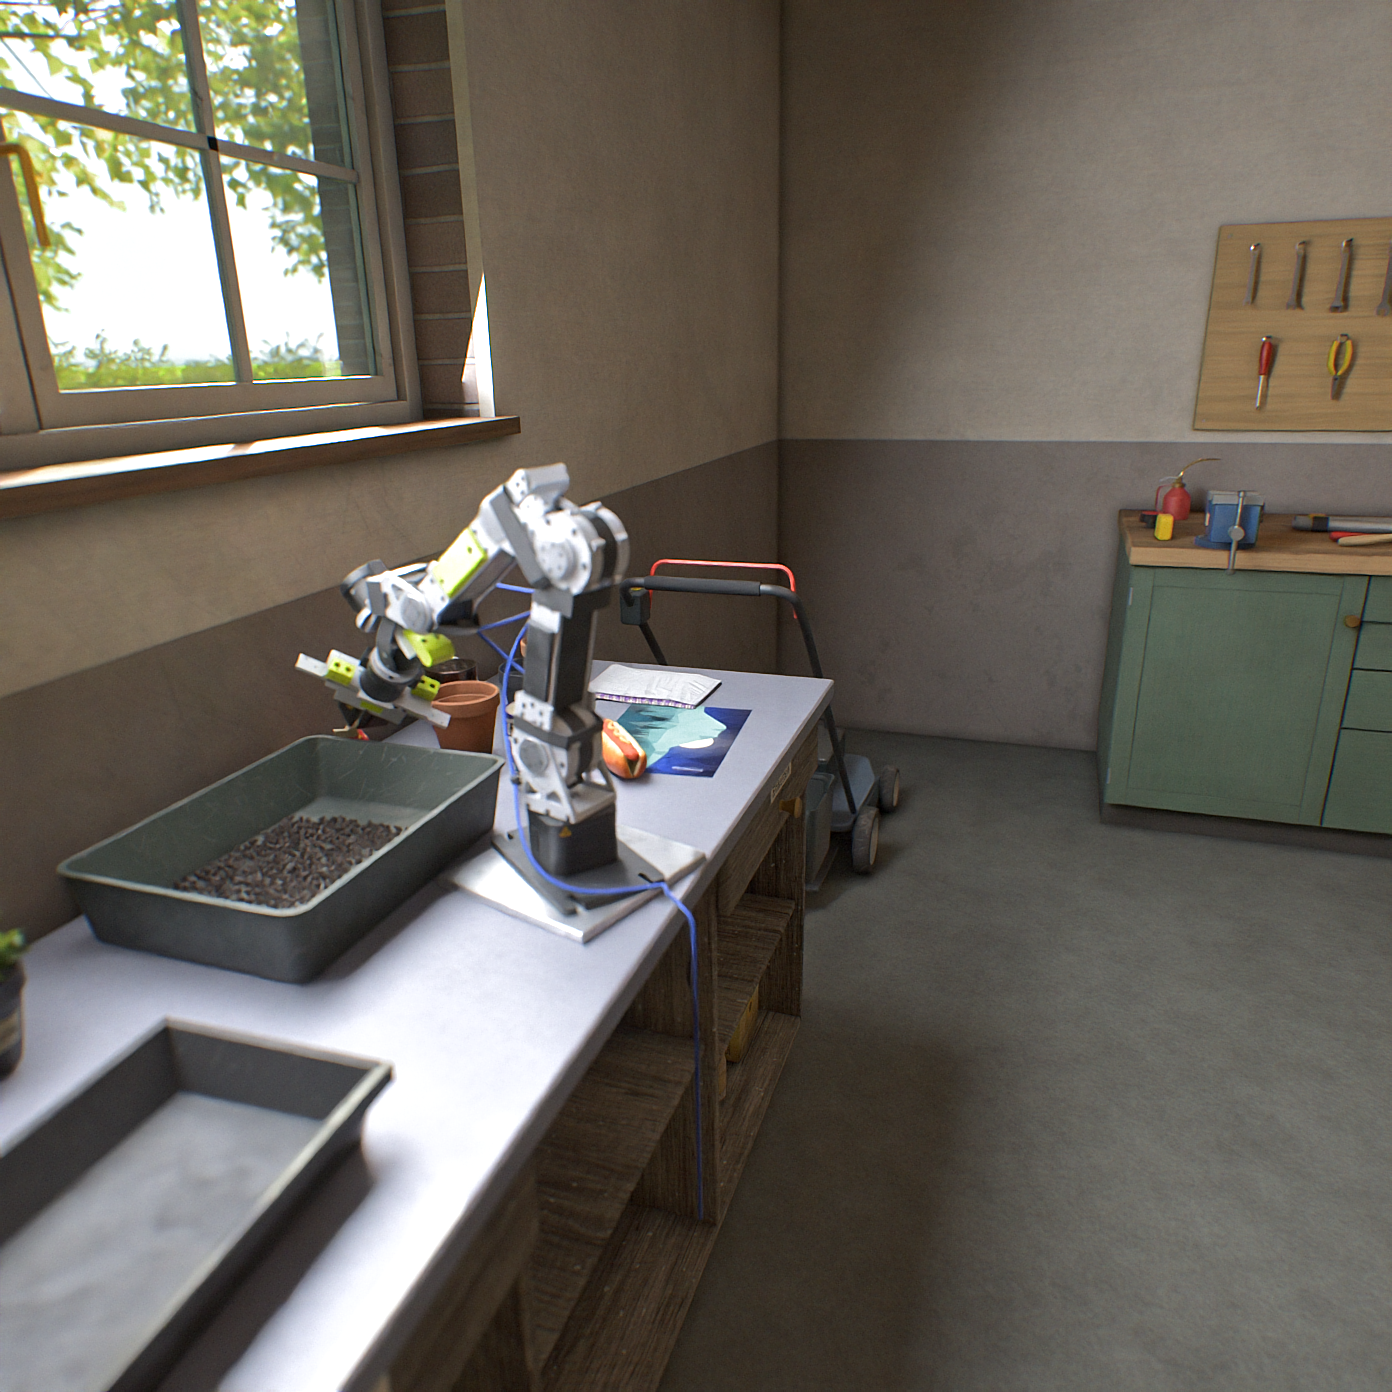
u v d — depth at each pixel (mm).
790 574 2094
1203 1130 1936
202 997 976
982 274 3367
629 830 1270
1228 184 3074
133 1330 638
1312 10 2884
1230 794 2953
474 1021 933
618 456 2406
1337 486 3226
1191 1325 1553
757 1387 1474
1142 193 3152
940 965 2467
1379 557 2624
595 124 2140
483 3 1712
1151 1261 1663
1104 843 3050
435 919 1103
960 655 3788
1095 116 3129
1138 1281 1628
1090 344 3329
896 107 3297
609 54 2173
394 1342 653
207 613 1265
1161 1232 1716
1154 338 3264
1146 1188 1806
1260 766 2902
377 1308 654
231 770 1324
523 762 1131
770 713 1705
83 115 1239
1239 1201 1775
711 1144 1554
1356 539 2733
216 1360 622
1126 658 2925
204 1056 832
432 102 1720
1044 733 3778
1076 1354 1513
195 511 1233
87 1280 673
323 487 1445
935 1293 1614
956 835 3119
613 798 1168
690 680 1831
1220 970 2425
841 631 3909
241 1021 940
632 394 2451
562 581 1035
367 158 1727
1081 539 3524
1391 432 3137
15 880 1052
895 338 3517
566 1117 1349
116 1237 706
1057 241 3267
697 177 2733
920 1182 1829
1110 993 2348
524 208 1898
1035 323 3362
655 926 1081
